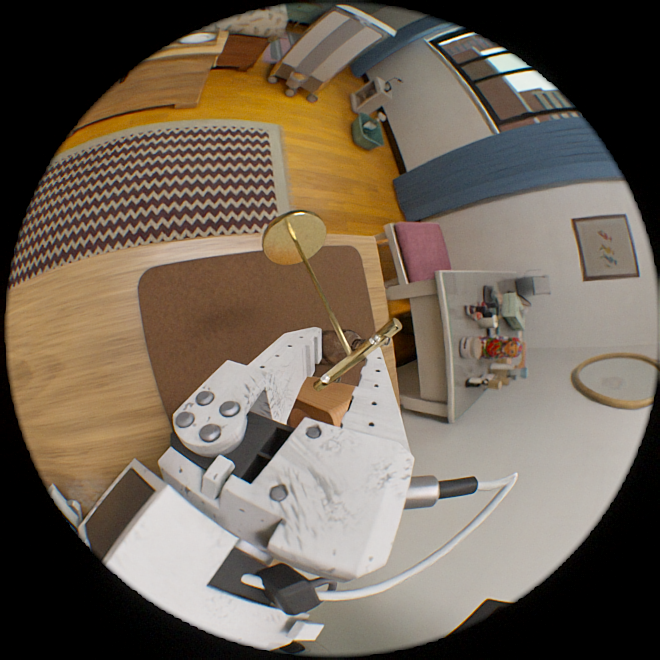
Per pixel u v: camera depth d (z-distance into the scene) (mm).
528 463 395
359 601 195
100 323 171
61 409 128
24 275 365
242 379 77
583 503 174
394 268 1644
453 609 126
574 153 551
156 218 827
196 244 233
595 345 839
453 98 1118
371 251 375
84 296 158
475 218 1389
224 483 52
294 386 110
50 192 391
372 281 374
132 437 182
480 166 1104
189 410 63
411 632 104
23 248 327
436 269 1130
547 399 625
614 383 434
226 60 759
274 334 281
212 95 884
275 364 101
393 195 1697
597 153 387
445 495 60
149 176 775
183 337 223
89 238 631
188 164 885
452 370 676
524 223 1116
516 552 183
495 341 700
